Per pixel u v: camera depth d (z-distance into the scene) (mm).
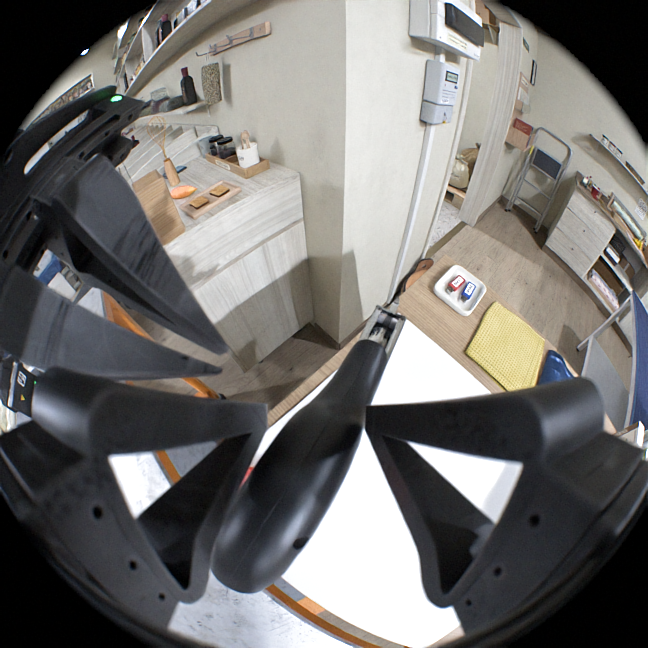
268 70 430
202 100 712
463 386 361
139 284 57
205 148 782
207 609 150
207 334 74
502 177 1829
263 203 679
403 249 1112
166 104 690
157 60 487
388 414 71
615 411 827
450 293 444
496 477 282
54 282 1439
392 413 68
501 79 778
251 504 60
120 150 68
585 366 1057
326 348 1419
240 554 51
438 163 841
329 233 795
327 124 483
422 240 1272
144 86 1034
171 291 64
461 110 646
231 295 837
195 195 628
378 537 256
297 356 1398
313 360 1385
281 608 170
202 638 100
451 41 262
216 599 167
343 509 280
